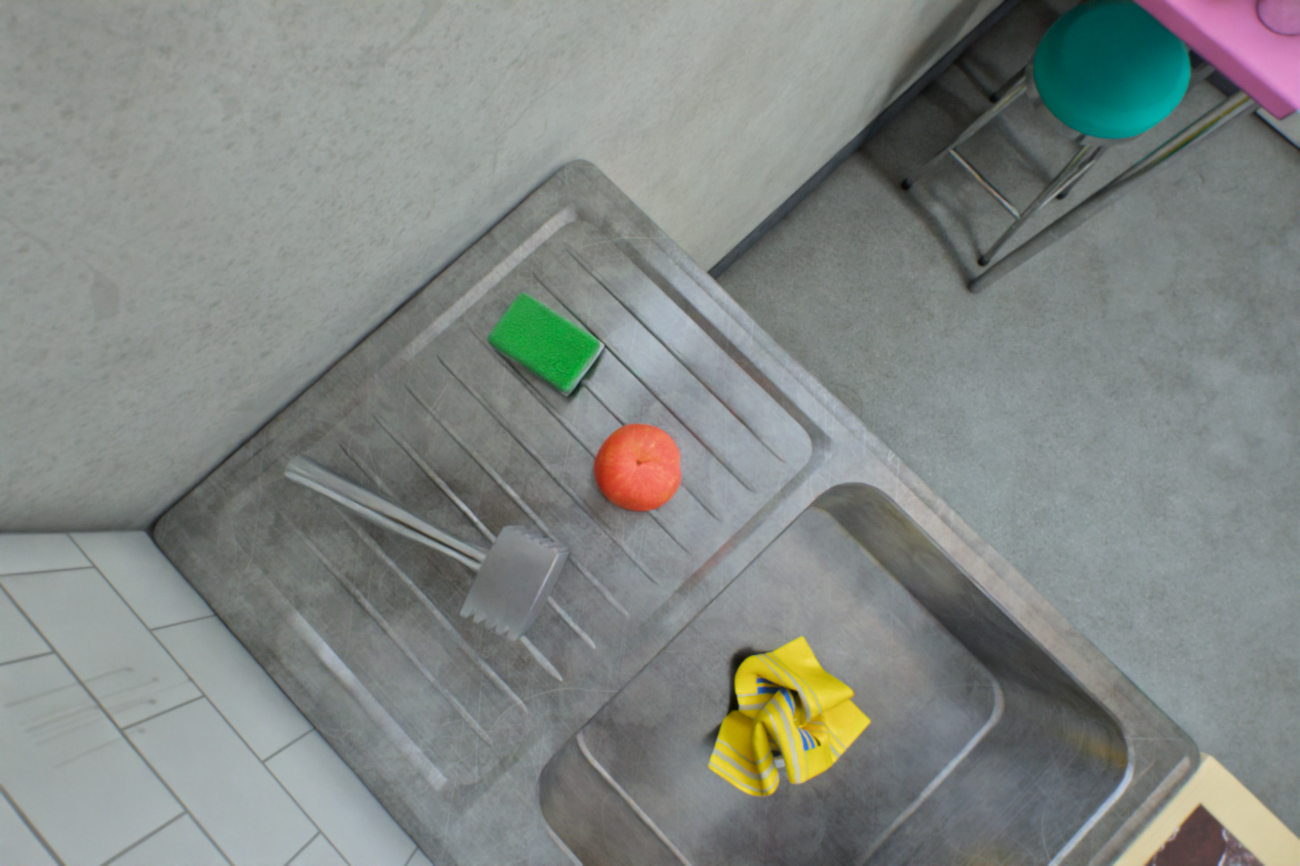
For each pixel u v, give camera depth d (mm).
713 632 690
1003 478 1451
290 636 533
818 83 971
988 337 1494
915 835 636
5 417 366
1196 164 1548
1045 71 1105
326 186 409
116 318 369
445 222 536
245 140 342
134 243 341
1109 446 1459
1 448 381
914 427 1467
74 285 334
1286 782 1364
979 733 675
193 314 410
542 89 494
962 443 1461
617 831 602
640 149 699
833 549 701
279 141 358
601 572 546
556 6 435
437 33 380
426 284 590
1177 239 1523
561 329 541
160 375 430
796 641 687
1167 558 1426
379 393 567
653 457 483
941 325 1498
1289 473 1450
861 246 1524
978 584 538
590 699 526
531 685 534
